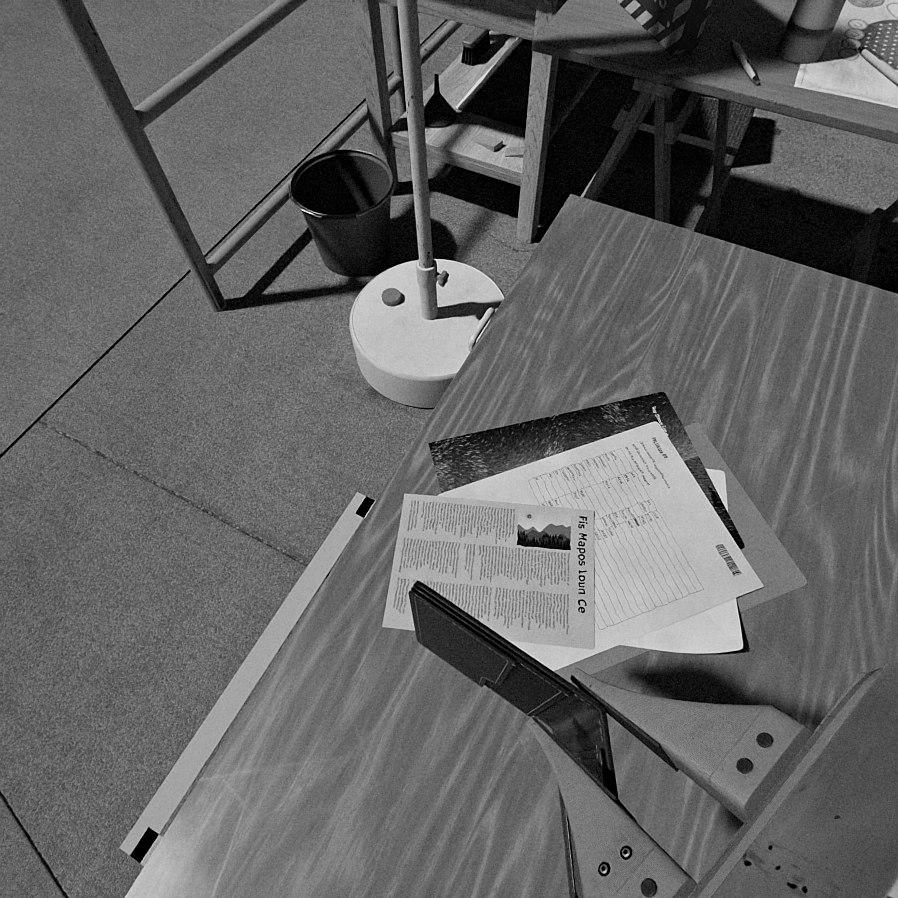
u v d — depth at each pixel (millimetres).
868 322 803
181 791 1162
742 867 111
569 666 591
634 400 747
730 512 670
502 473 697
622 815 189
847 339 790
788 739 178
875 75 1066
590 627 608
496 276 1831
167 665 1280
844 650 595
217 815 534
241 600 1347
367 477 1496
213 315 1772
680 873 168
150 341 1726
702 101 1919
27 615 1338
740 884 109
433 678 589
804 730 179
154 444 1554
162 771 1180
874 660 590
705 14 1067
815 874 102
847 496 678
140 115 1314
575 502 677
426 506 678
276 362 1681
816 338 791
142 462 1528
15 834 1132
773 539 653
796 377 761
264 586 1362
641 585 629
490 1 1408
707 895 154
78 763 1190
